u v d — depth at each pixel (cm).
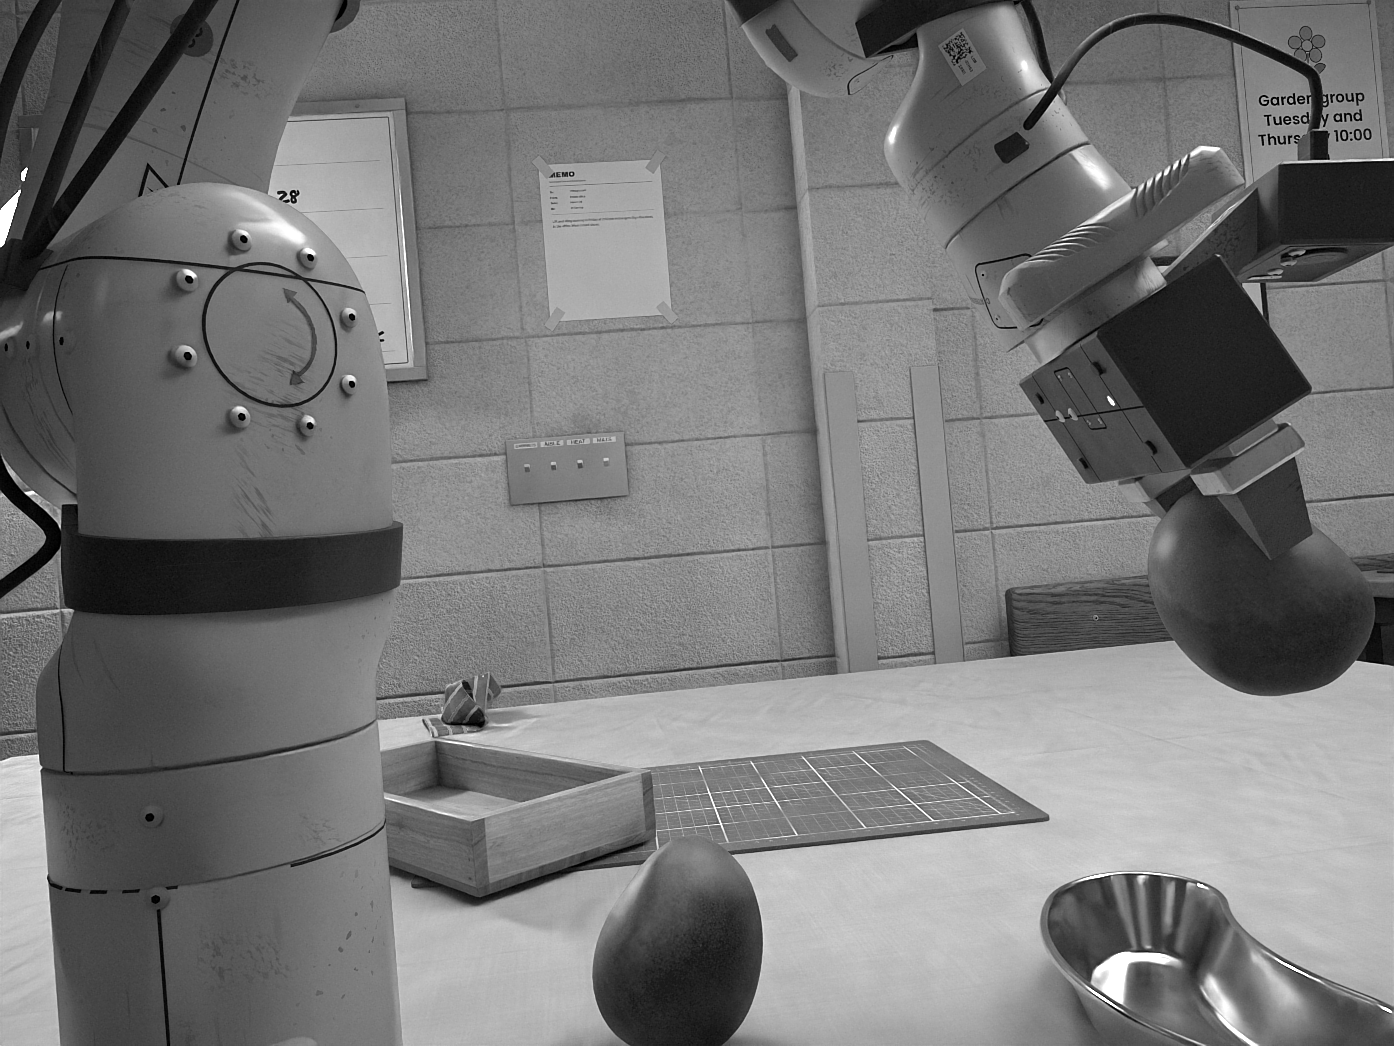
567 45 186.6
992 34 40.8
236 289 28.0
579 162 186.3
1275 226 40.3
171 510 26.8
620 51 187.4
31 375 27.9
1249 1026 41.7
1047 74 44.6
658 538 186.1
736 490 187.5
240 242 28.1
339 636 30.1
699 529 186.8
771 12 44.2
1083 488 193.0
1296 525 39.4
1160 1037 36.4
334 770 29.6
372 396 31.8
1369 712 101.1
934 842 71.7
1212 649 41.7
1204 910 49.2
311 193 181.4
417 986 54.6
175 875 27.1
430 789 95.5
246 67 34.9
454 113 184.6
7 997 57.8
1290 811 71.9
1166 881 51.4
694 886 44.5
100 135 32.8
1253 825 69.6
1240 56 196.9
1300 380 36.9
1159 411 37.3
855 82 46.0
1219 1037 42.5
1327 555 40.1
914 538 179.8
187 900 27.1
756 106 189.3
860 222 180.2
